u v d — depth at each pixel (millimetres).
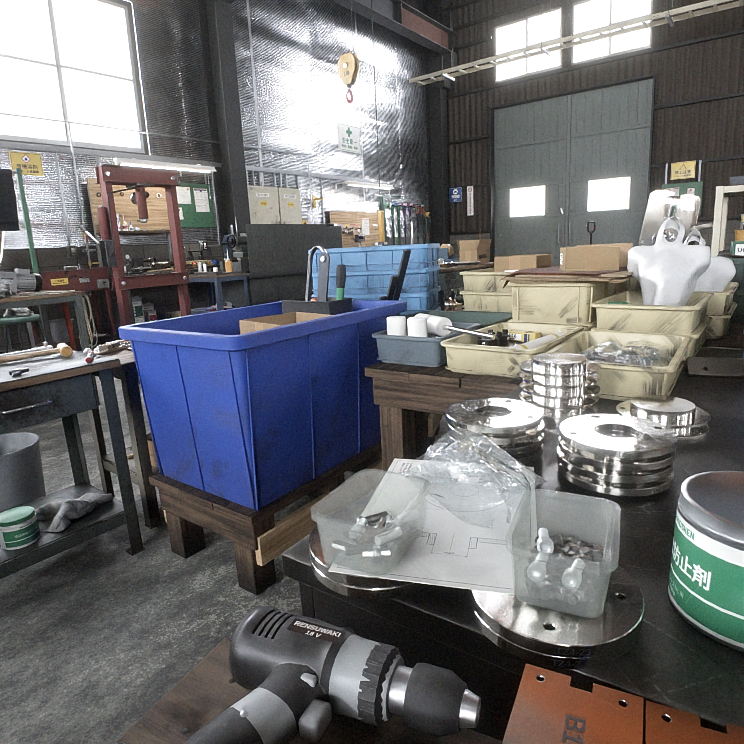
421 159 11129
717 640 454
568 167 10003
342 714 391
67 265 5769
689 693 406
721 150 8403
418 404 1545
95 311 5850
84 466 1950
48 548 1536
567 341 1411
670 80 8608
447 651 532
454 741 379
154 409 1624
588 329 1686
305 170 8497
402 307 1860
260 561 1483
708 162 8532
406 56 10340
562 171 10118
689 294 1598
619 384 1147
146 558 1732
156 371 1554
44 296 3270
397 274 2079
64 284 5225
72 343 3916
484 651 489
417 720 362
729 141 8295
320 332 1554
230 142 6870
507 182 10837
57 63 5500
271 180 7959
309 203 8647
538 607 479
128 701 1159
